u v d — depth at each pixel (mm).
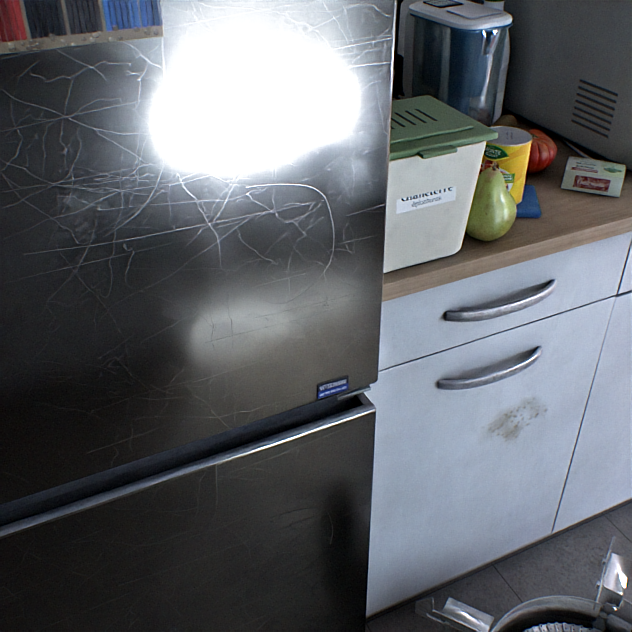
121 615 939
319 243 761
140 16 568
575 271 1159
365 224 775
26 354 681
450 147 892
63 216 626
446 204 962
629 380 1408
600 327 1271
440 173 926
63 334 687
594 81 1244
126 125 609
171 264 698
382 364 1076
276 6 611
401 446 1202
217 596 1006
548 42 1317
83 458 776
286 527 992
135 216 655
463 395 1203
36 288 651
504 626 1335
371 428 959
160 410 787
